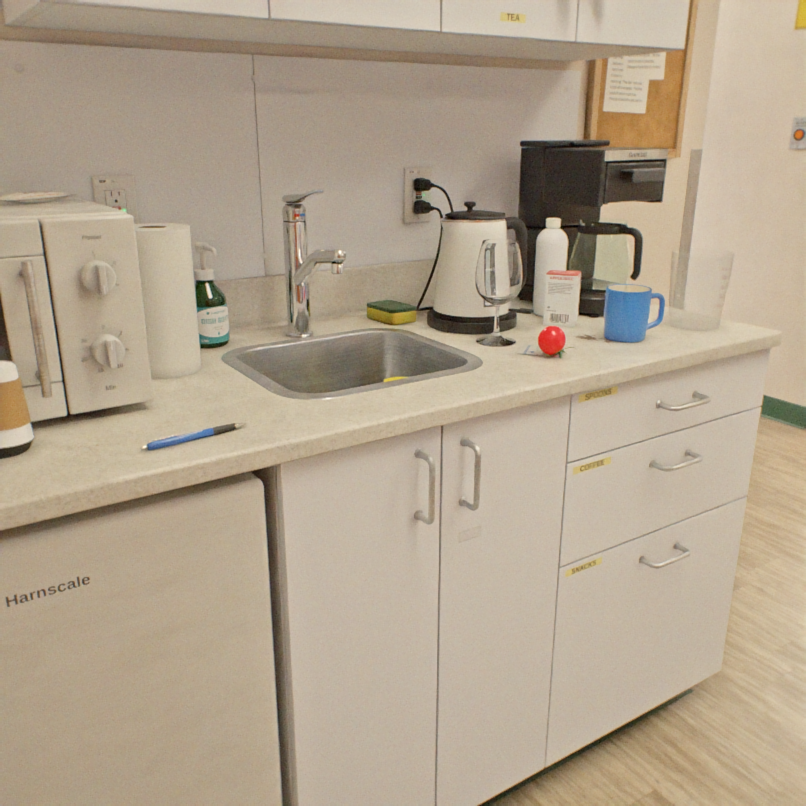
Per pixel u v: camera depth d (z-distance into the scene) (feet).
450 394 3.860
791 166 11.140
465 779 4.634
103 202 4.447
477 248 4.886
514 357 4.487
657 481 4.871
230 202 4.858
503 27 4.420
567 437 4.332
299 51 4.865
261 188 4.941
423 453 3.721
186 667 3.386
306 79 4.909
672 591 5.297
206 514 3.238
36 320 3.132
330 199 5.217
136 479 2.964
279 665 3.820
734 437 5.199
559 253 5.297
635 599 5.087
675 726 5.863
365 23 3.974
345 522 3.640
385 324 5.252
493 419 3.973
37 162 4.234
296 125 4.954
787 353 11.670
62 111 4.233
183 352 4.112
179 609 3.290
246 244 4.986
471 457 3.962
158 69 4.433
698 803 5.204
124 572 3.112
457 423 3.849
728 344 4.778
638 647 5.256
